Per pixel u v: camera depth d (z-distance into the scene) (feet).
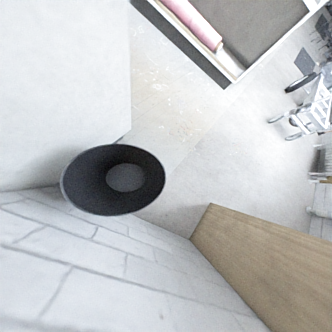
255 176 2.862
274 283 0.909
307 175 3.924
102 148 0.830
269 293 0.889
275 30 2.249
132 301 0.507
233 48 2.748
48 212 0.786
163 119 2.163
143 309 0.499
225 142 2.688
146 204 0.843
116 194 1.316
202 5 2.399
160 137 2.064
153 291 0.611
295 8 1.961
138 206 0.863
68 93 0.542
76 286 0.453
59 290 0.415
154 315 0.498
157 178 1.120
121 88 0.793
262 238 1.184
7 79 0.361
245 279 1.045
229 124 2.873
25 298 0.354
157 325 0.467
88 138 0.976
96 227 0.905
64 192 0.662
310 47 7.637
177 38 2.543
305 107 2.888
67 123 0.679
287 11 2.019
